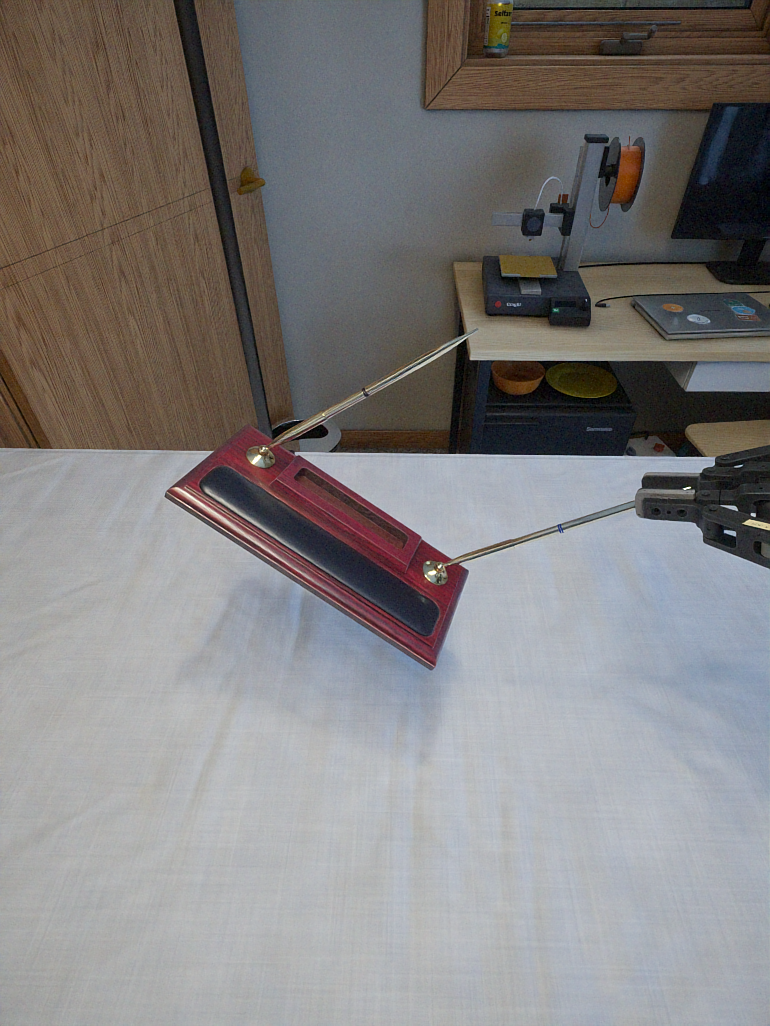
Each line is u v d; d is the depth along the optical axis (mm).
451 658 591
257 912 426
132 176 1133
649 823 473
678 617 632
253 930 418
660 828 470
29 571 682
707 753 517
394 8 1377
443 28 1388
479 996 390
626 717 543
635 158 1323
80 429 1160
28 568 686
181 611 637
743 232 1590
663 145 1564
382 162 1598
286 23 1398
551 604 645
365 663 587
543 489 799
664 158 1585
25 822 473
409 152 1581
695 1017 383
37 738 527
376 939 414
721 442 1527
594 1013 384
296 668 582
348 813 478
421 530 736
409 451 2255
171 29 1139
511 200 1661
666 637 612
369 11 1381
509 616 632
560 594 656
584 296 1397
